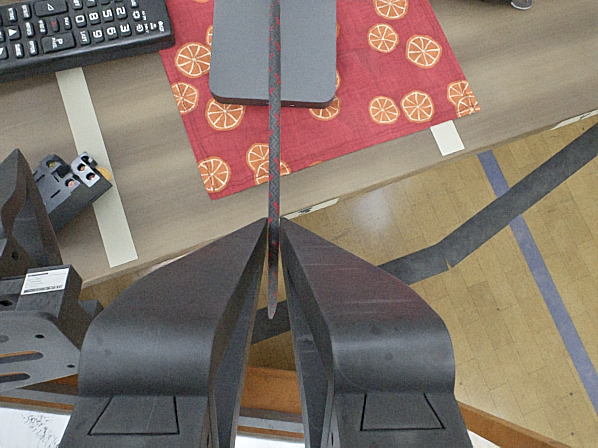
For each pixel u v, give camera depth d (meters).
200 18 0.347
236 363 0.108
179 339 0.070
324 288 0.088
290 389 0.992
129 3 0.323
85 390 0.069
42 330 0.150
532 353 1.273
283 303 1.246
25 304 0.154
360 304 0.081
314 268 0.099
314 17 0.339
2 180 0.195
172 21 0.344
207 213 0.314
